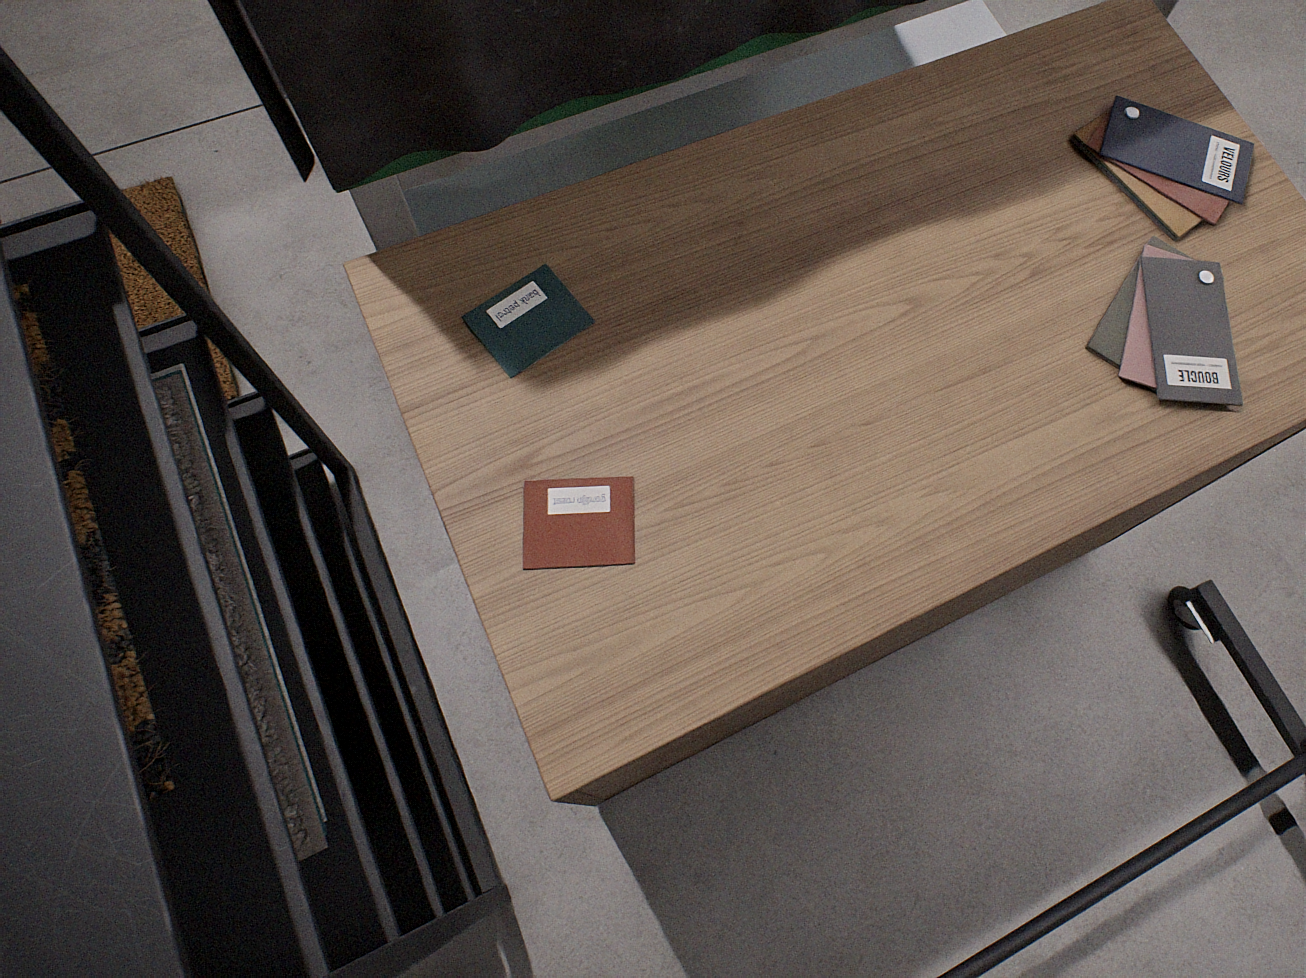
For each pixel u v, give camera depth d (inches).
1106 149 43.05
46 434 25.48
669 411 37.24
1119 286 41.34
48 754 22.61
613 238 39.82
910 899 62.10
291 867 30.35
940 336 39.60
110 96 78.37
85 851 21.96
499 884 58.07
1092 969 61.61
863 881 62.22
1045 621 69.71
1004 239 41.66
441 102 36.33
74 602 23.90
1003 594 65.66
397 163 39.30
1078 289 41.08
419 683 61.45
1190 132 43.88
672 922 60.31
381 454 69.56
